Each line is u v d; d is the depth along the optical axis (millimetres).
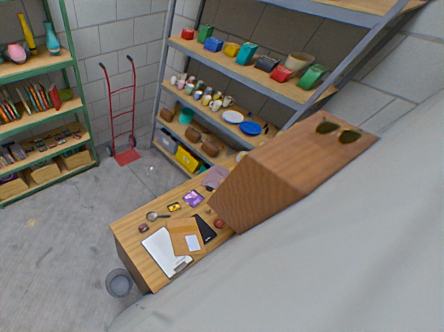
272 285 161
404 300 73
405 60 943
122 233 1180
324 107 1273
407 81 967
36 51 1427
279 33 1282
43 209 2203
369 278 97
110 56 1925
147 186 2384
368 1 825
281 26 1257
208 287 316
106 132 2697
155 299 716
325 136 653
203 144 1923
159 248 1122
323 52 1158
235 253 456
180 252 1105
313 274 134
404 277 83
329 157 598
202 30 1487
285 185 554
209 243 1143
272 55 1371
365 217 164
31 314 1631
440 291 67
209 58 1409
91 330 1568
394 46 950
